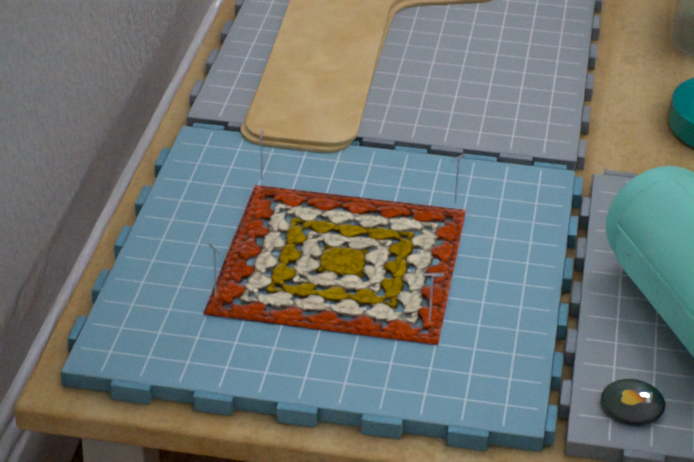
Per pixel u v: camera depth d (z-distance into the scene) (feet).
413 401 3.287
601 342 3.453
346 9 4.580
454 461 3.207
